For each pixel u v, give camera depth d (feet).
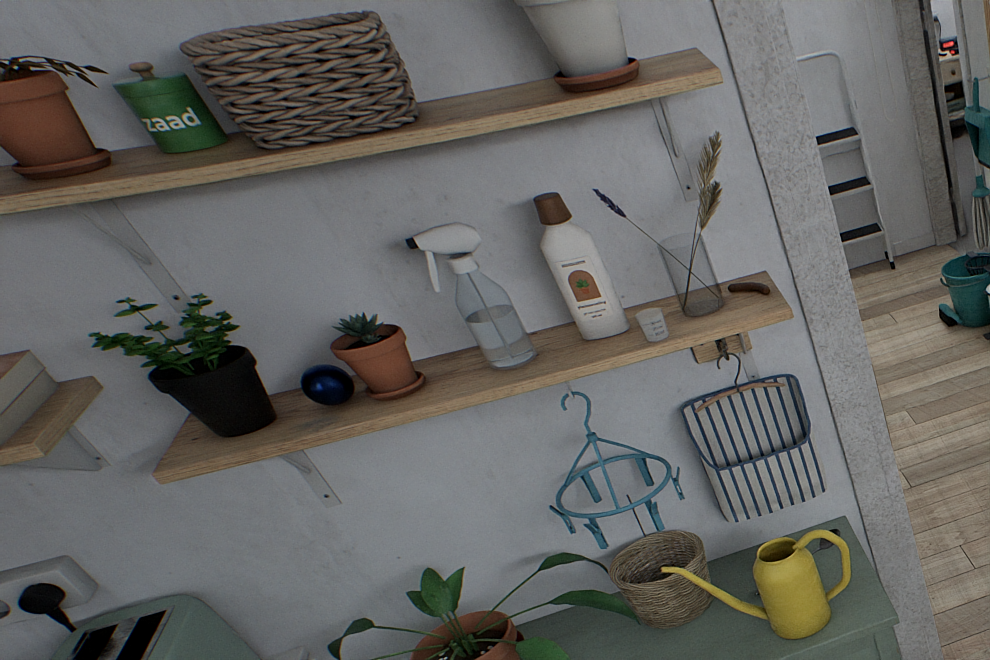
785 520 6.539
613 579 5.816
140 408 5.056
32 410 4.630
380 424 4.773
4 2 4.254
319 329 5.097
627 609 5.562
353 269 5.007
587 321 5.106
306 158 4.179
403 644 6.111
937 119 17.425
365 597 5.882
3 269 4.653
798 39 15.786
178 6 4.381
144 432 5.114
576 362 4.966
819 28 15.809
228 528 5.457
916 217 17.827
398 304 5.142
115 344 4.419
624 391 5.728
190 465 4.631
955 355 14.339
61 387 4.842
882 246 17.887
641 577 6.155
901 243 17.937
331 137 4.252
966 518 10.938
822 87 16.235
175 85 4.273
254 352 5.068
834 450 6.386
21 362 4.684
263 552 5.575
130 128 4.526
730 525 6.419
